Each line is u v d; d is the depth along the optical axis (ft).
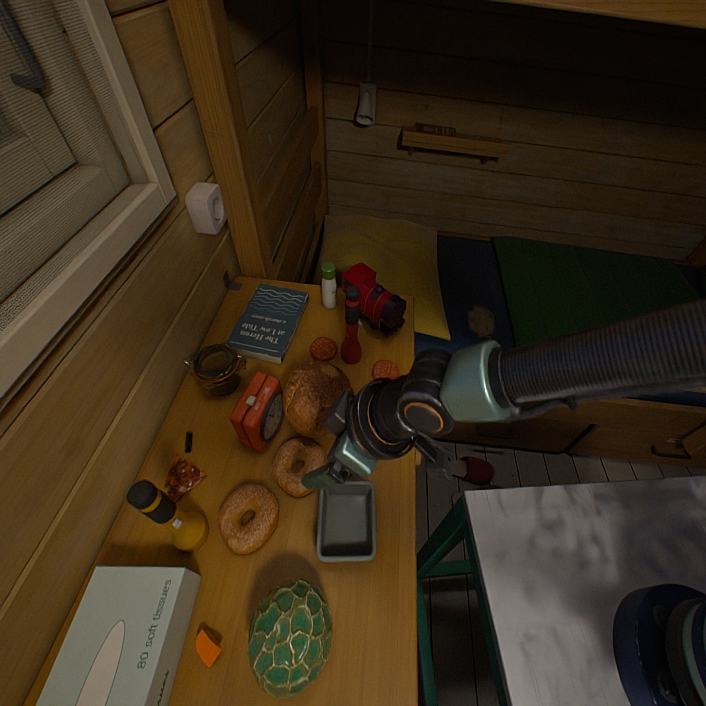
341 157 4.931
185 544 1.459
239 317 2.404
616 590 1.504
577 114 4.344
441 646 3.376
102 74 1.237
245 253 2.571
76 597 1.395
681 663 1.144
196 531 1.478
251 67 2.659
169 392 1.954
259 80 2.837
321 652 1.159
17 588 1.170
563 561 1.557
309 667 1.117
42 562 1.251
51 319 1.062
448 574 3.158
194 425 1.887
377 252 4.129
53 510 1.277
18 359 0.974
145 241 1.644
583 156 4.681
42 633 1.277
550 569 1.533
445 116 4.460
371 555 1.455
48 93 1.206
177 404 1.956
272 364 2.181
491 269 4.930
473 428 4.368
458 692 3.182
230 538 1.505
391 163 4.939
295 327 2.346
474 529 1.609
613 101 4.209
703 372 0.457
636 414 3.841
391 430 0.880
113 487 1.577
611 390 0.575
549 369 0.579
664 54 3.859
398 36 3.920
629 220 5.286
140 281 1.633
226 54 1.782
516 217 5.389
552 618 1.422
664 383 0.524
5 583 1.124
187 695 1.249
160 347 1.838
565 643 1.375
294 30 3.649
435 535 2.257
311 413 1.622
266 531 1.531
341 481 1.083
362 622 1.420
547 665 1.328
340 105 4.460
